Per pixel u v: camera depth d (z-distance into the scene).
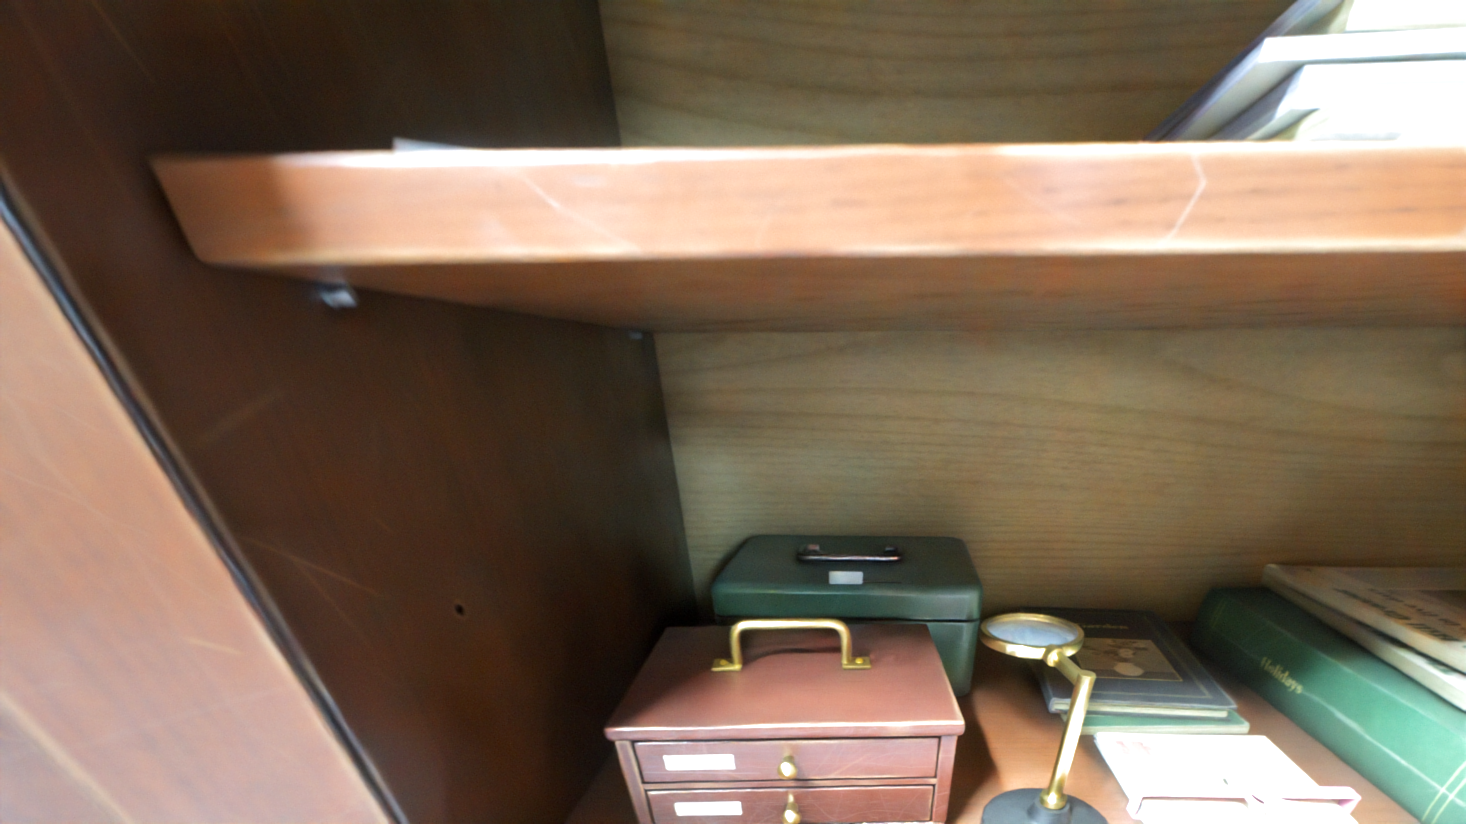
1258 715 0.432
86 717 0.142
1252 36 0.364
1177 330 0.452
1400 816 0.335
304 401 0.176
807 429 0.499
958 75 0.376
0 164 0.114
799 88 0.382
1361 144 0.129
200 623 0.148
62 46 0.123
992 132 0.391
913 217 0.137
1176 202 0.135
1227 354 0.460
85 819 0.153
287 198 0.138
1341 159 0.130
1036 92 0.380
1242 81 0.181
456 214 0.139
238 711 0.161
